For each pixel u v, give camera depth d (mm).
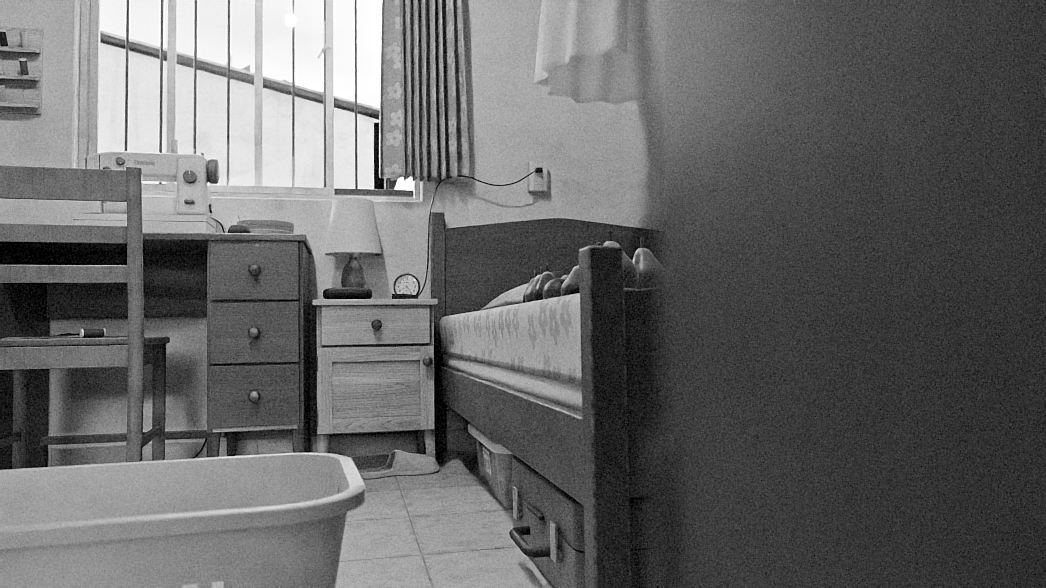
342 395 2446
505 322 1640
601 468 978
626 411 991
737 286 129
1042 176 72
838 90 102
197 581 791
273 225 2551
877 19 95
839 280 102
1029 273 74
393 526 1779
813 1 108
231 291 2311
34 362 1891
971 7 80
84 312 2586
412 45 2903
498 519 1829
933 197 86
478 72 2989
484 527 1757
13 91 2598
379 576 1415
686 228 154
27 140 2612
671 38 161
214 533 792
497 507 1953
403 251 2885
